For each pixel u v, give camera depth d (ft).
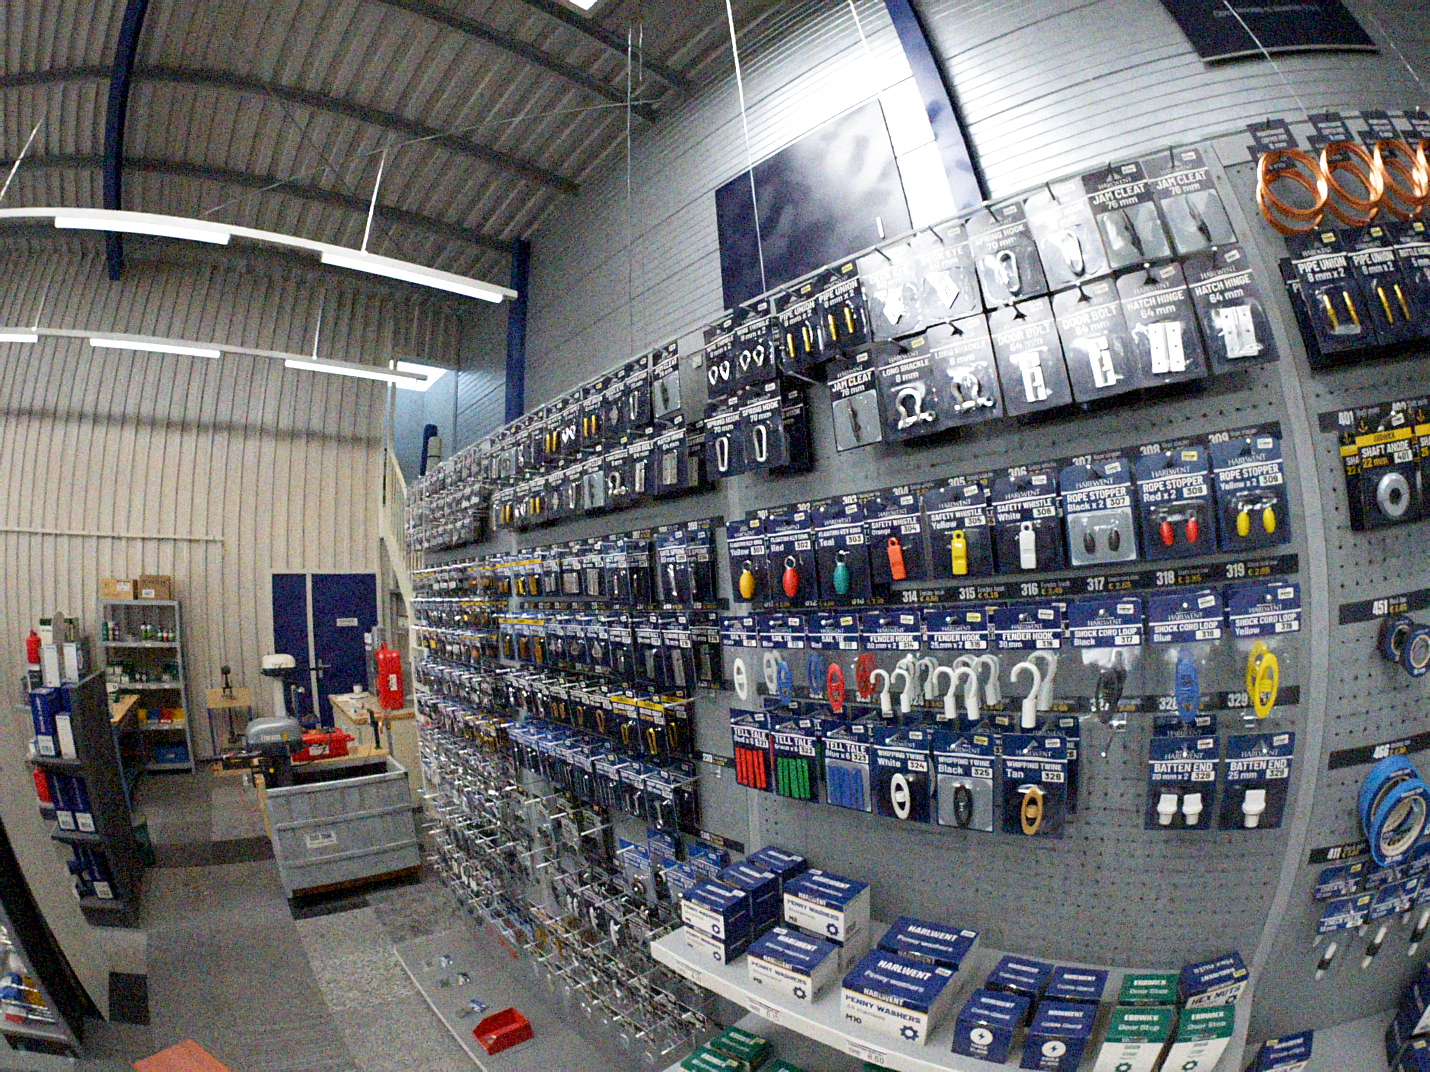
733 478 3.940
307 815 8.507
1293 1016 0.986
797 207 11.662
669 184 14.983
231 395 17.729
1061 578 2.436
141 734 13.576
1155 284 1.879
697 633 4.073
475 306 24.345
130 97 7.835
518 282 20.659
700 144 14.156
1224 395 1.912
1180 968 1.672
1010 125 8.337
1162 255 1.832
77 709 5.504
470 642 7.024
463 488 6.500
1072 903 2.179
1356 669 1.390
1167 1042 1.161
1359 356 1.349
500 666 6.362
